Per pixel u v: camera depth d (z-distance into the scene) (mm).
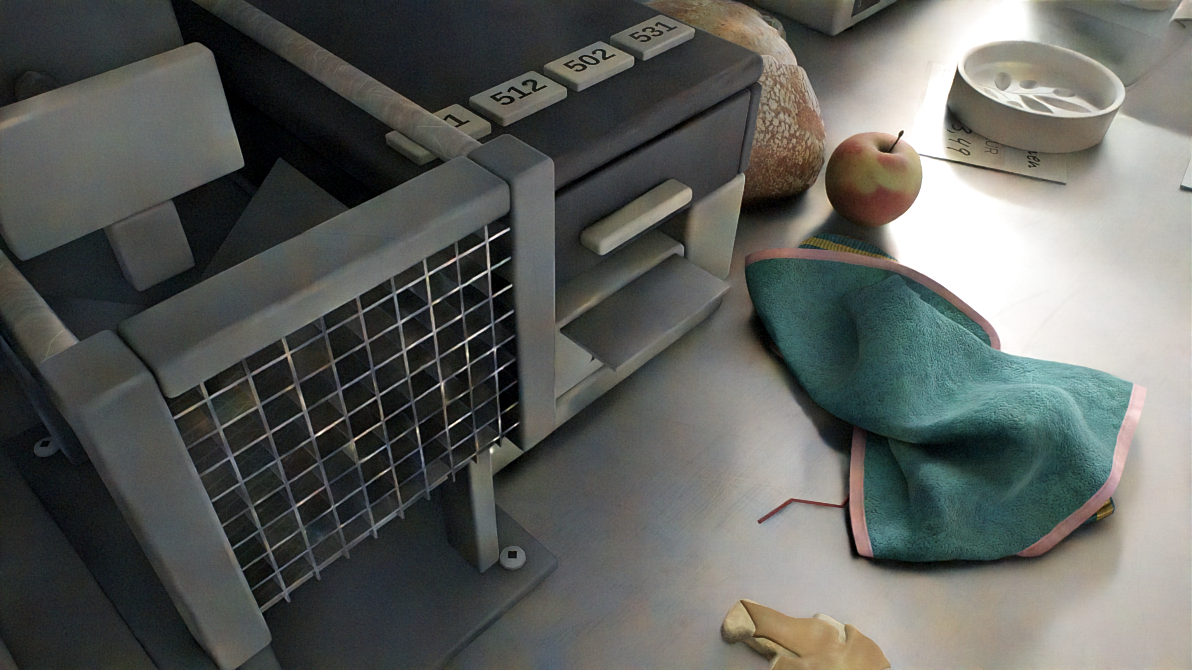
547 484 439
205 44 407
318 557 259
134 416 182
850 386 457
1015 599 399
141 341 186
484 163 237
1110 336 523
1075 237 591
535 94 372
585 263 392
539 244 252
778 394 485
